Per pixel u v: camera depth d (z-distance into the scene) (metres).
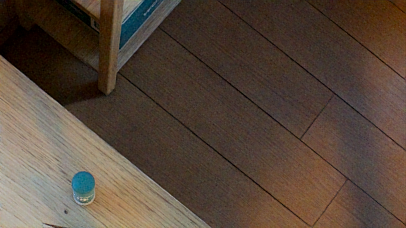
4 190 0.968
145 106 1.799
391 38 1.938
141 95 1.805
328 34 1.915
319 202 1.800
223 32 1.875
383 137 1.865
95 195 0.983
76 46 1.682
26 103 1.001
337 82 1.885
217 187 1.774
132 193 0.991
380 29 1.940
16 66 1.779
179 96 1.817
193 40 1.858
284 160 1.814
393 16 1.955
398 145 1.866
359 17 1.940
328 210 1.798
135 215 0.984
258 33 1.888
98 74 1.683
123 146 1.767
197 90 1.827
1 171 0.973
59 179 0.982
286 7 1.917
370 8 1.951
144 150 1.772
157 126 1.791
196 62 1.845
